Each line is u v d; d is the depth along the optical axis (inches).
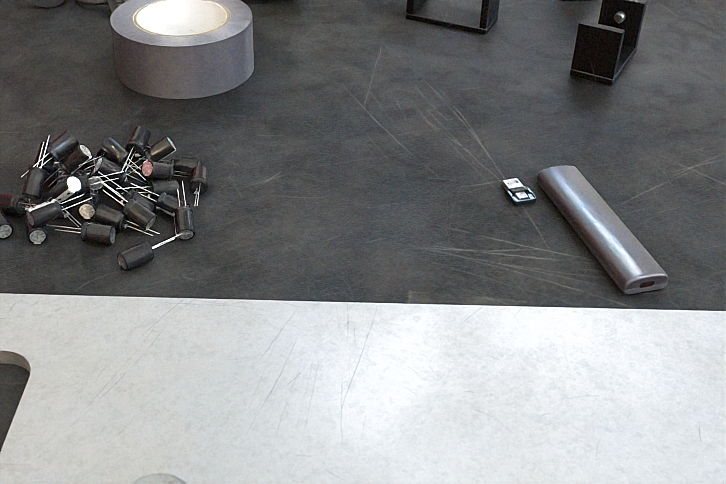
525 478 18.88
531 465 19.15
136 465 18.79
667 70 34.76
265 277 24.30
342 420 19.95
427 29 36.87
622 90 33.34
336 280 24.30
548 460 19.27
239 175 28.08
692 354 21.95
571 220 26.30
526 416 20.22
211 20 33.89
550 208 27.27
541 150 29.85
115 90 32.02
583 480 18.88
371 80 33.25
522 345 22.00
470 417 20.14
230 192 27.34
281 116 30.99
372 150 29.48
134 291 23.67
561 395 20.75
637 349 22.03
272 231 25.90
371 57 34.72
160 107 31.19
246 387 20.61
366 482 18.66
